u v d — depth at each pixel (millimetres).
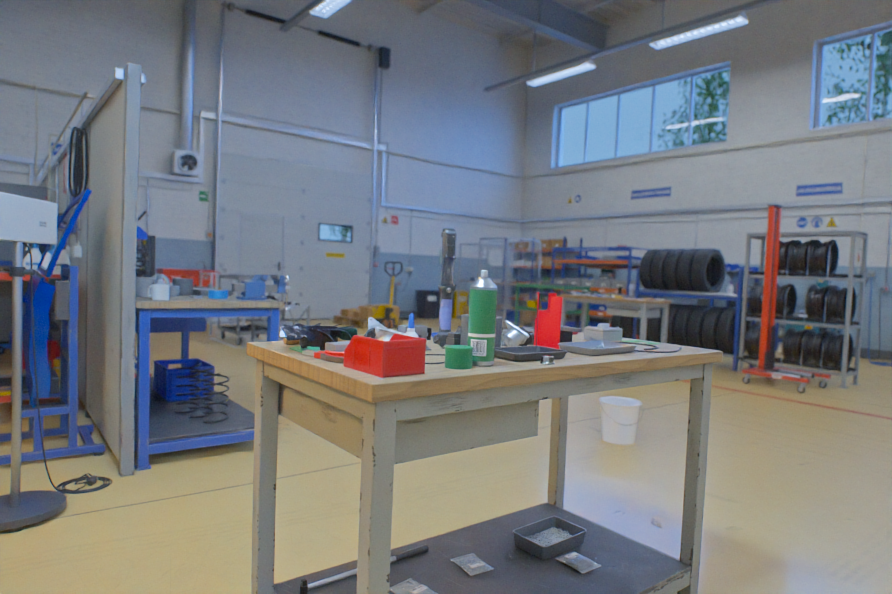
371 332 1537
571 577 1858
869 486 3239
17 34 8851
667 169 12219
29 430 3376
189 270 9968
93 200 3695
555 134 14733
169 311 3072
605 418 3915
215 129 10687
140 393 3007
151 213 10126
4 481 2790
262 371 1636
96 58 9458
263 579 1675
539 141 15034
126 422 2912
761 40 10722
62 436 3517
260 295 3496
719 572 2214
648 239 12557
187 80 10150
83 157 4124
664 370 1795
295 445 3564
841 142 9709
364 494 1195
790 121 10342
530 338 1786
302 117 11683
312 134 11770
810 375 6348
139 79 2849
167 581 1981
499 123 14872
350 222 12325
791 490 3139
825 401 5653
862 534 2596
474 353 1401
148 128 10006
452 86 13896
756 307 7272
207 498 2708
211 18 10508
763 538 2527
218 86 10598
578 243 14028
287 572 2086
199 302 3139
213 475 3005
